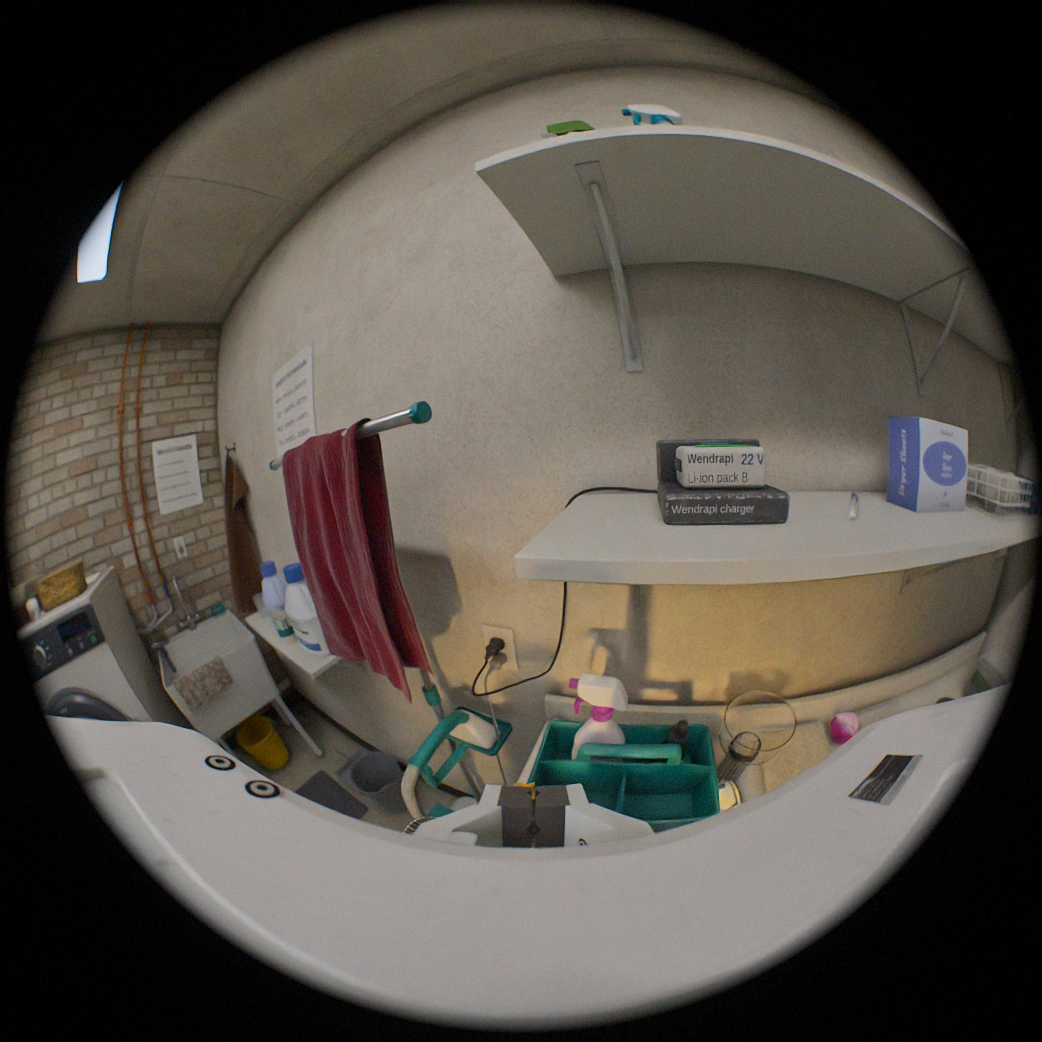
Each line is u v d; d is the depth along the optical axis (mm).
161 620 704
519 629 569
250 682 844
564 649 542
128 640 364
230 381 938
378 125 271
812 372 272
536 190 186
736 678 421
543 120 253
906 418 141
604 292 366
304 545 470
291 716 1010
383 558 401
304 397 669
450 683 703
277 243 634
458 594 605
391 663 436
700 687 453
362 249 495
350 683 982
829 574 137
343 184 459
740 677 418
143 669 398
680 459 265
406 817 828
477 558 563
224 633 1032
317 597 487
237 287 758
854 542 140
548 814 54
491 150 320
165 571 797
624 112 134
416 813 360
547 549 236
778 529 202
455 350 478
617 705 353
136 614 565
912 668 197
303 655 691
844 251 120
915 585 216
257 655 914
